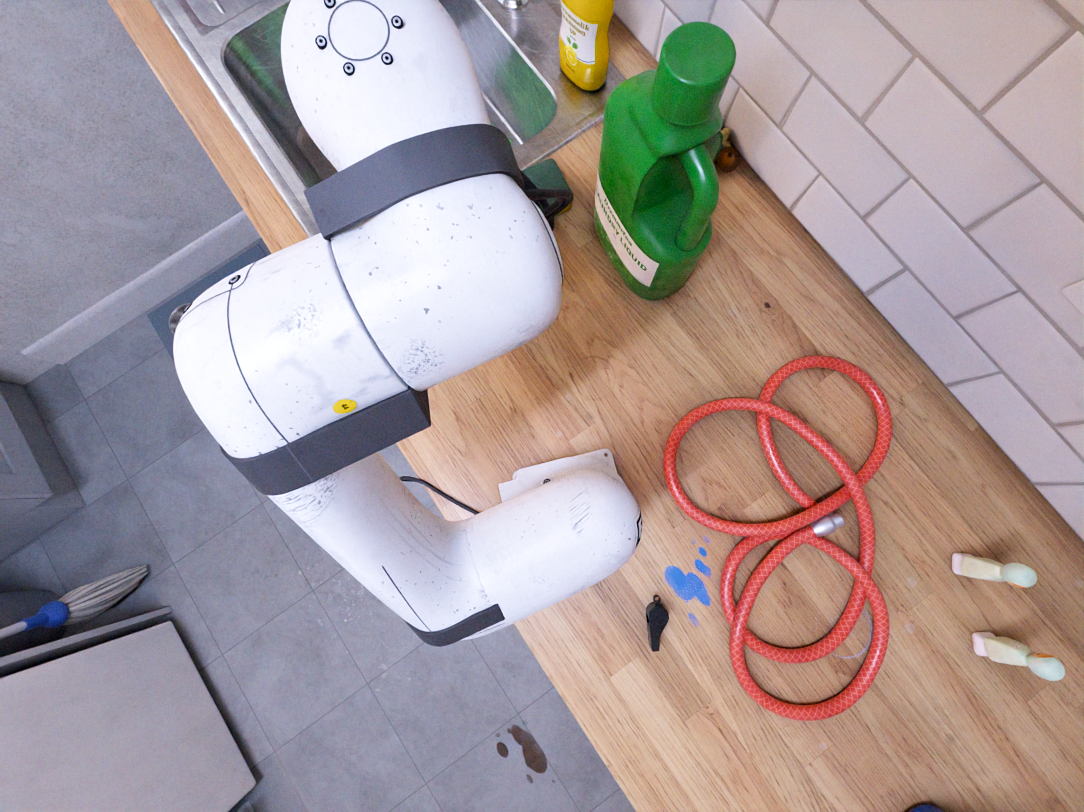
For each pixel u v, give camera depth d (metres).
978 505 0.562
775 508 0.569
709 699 0.537
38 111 1.037
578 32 0.591
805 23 0.463
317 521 0.218
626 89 0.428
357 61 0.163
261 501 1.502
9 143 1.053
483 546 0.301
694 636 0.548
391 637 1.423
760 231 0.627
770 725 0.531
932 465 0.571
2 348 1.439
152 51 0.705
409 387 0.204
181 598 1.462
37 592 1.438
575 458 0.511
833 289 0.611
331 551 0.234
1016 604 0.543
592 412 0.595
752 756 0.526
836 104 0.486
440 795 1.349
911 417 0.581
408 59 0.165
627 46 0.680
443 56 0.171
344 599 1.445
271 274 0.177
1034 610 0.541
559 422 0.594
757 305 0.611
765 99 0.555
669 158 0.419
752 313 0.609
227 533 1.490
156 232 1.427
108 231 1.340
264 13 0.708
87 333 1.556
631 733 0.534
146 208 1.350
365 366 0.183
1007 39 0.347
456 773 1.357
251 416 0.182
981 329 0.498
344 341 0.176
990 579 0.503
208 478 1.520
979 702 0.528
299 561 1.468
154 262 1.505
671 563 0.562
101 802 1.001
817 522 0.534
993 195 0.415
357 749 1.376
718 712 0.535
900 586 0.550
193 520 1.500
